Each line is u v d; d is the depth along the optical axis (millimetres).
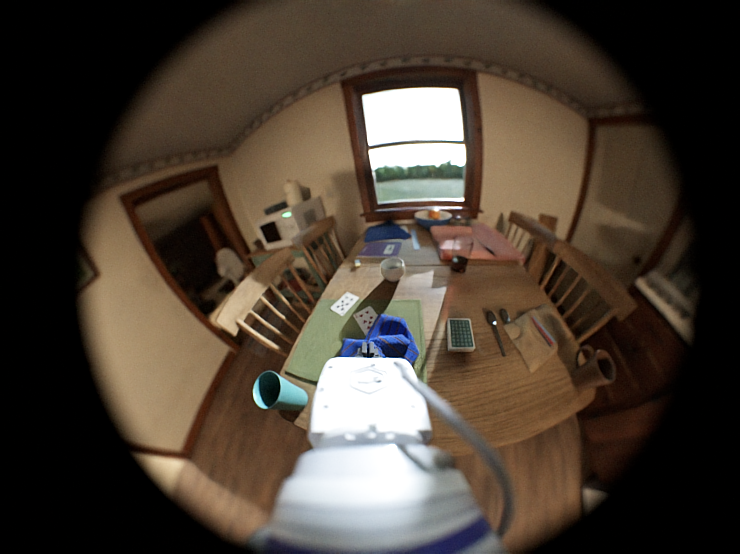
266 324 432
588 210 468
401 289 494
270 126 605
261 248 1088
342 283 561
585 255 253
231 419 384
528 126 415
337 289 534
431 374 260
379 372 122
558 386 128
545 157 507
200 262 2451
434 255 650
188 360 373
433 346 314
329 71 351
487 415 158
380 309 429
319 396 81
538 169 596
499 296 397
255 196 1037
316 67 278
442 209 971
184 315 451
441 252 602
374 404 80
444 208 993
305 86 419
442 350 302
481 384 215
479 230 762
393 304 440
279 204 829
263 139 672
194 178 415
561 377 138
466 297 422
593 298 491
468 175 844
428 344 321
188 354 394
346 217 1149
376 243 823
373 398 86
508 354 247
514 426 117
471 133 621
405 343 292
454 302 414
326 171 909
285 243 894
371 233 974
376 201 1084
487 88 338
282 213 745
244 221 1149
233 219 986
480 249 591
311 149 790
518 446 252
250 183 940
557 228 819
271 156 792
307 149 788
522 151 565
